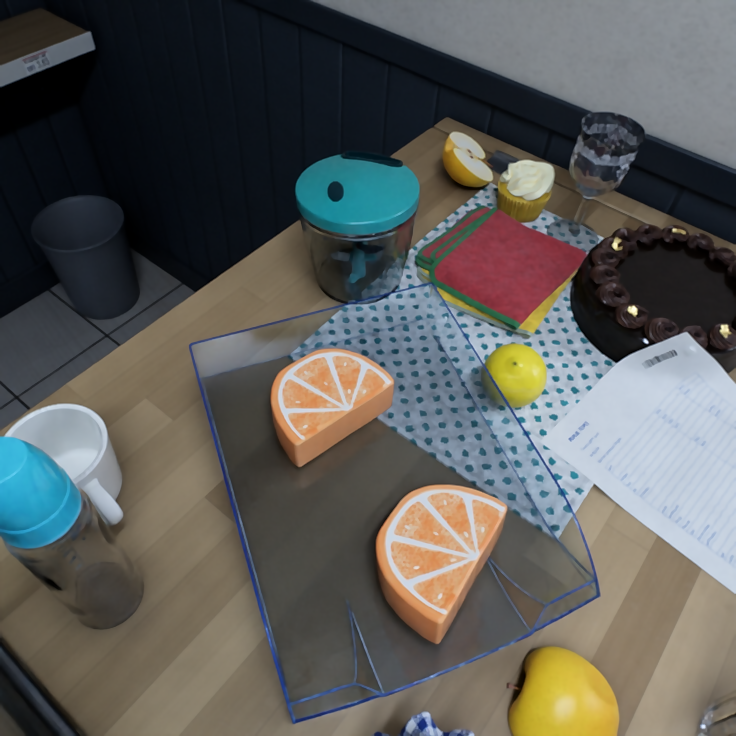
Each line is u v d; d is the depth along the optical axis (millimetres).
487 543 485
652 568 539
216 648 483
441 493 517
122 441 594
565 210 848
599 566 538
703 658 494
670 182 832
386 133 1096
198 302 711
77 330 1878
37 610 495
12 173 1694
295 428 552
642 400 646
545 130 902
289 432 549
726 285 695
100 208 1836
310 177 653
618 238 719
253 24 1141
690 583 532
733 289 692
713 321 659
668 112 780
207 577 517
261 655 481
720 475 599
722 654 496
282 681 434
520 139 937
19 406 1700
